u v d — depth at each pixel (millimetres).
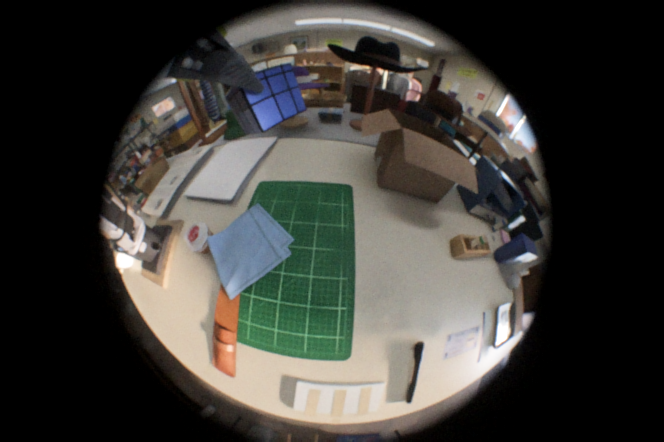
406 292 206
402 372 129
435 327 166
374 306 196
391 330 174
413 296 201
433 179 255
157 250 172
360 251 243
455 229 273
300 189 305
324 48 2029
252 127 97
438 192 280
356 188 316
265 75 61
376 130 213
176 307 153
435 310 183
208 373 99
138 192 315
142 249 129
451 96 1362
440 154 171
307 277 216
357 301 201
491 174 189
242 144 396
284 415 80
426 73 1953
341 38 1628
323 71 1636
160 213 229
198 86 1374
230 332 151
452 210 305
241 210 278
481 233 271
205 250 215
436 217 288
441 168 170
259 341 157
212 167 336
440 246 249
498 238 263
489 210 257
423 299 197
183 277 190
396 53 167
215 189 286
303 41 1765
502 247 196
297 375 133
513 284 143
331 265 227
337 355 154
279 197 293
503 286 174
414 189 299
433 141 174
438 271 222
